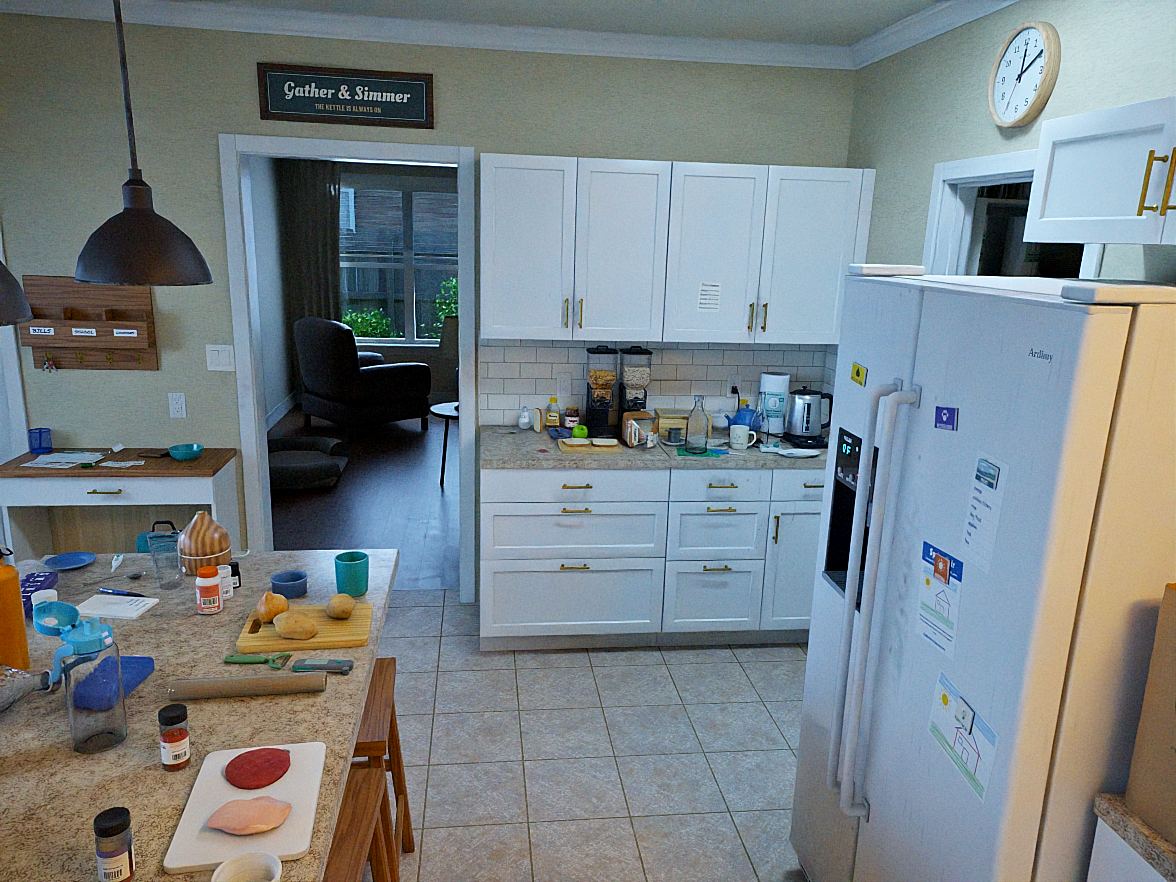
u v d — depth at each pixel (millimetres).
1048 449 1423
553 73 3826
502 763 3079
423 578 4657
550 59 3810
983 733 1605
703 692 3597
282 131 3750
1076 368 1362
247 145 3732
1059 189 2118
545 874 2565
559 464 3602
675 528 3745
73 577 2285
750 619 3898
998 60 2850
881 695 2002
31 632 1984
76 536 4056
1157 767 1435
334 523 5461
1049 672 1485
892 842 1957
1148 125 1838
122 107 3656
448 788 2936
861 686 1984
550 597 3763
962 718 1662
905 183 3522
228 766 1481
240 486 4102
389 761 2543
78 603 2135
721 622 3884
